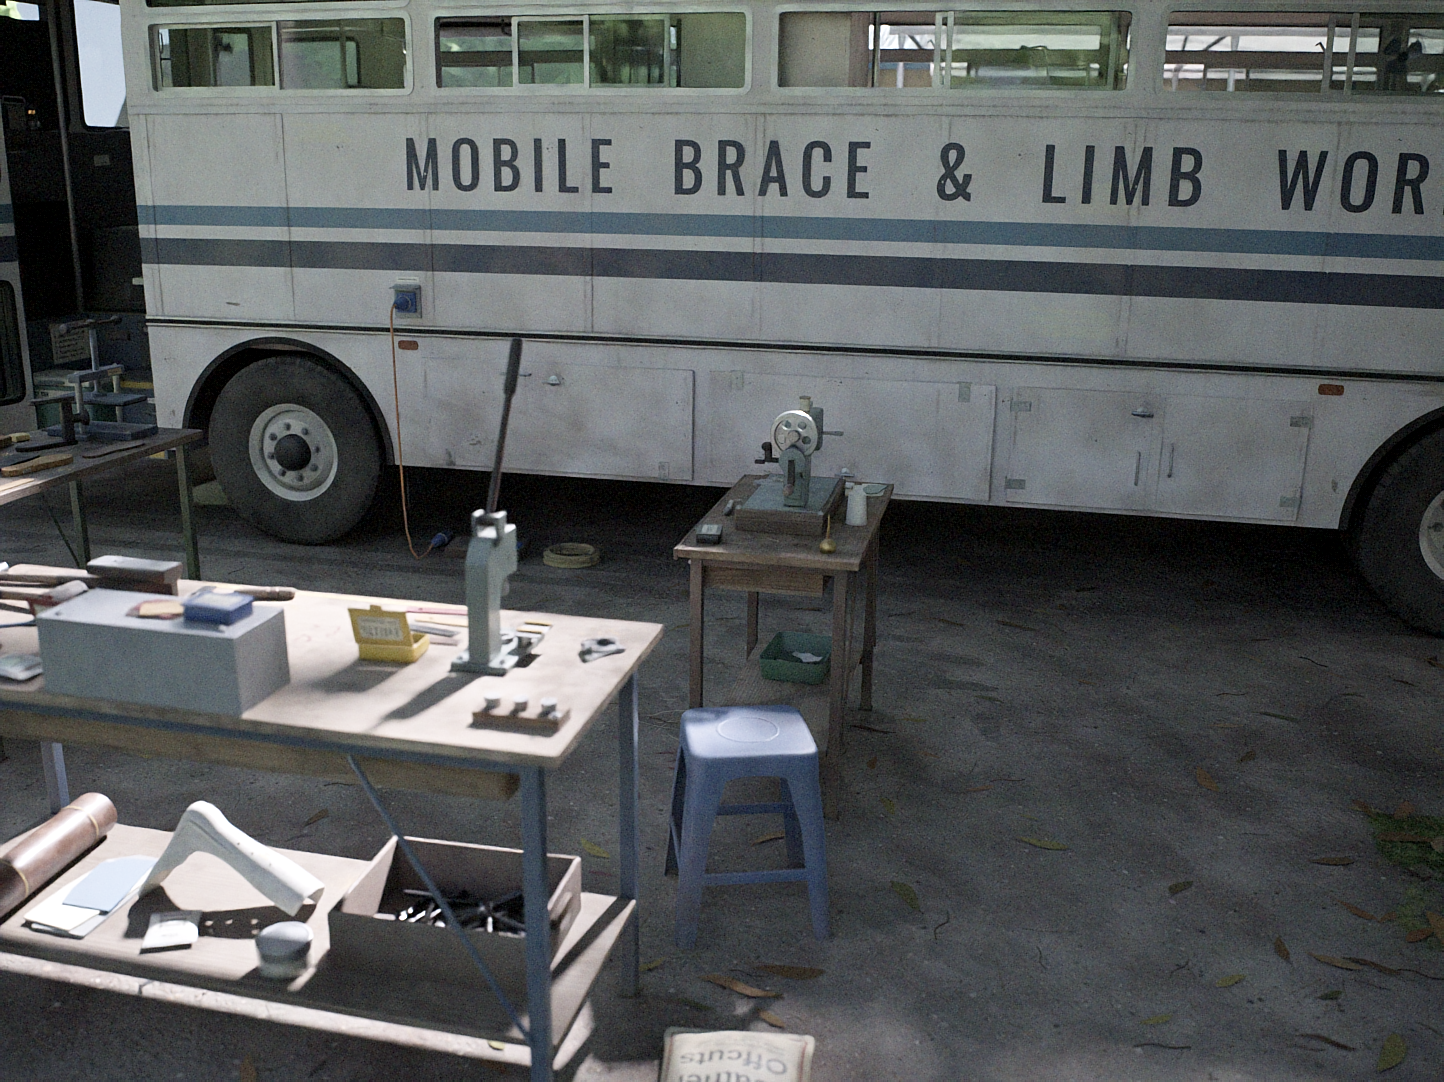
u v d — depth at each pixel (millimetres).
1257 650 4825
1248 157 4626
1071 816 3563
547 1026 2192
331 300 5564
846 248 5027
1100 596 5420
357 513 5845
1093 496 5040
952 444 5111
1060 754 3944
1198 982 2829
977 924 3046
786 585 3423
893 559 5893
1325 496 4868
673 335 5269
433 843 2659
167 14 5393
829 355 5150
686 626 4982
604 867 3274
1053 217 4829
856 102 4878
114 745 2331
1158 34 4588
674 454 5376
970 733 4084
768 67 4916
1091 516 6676
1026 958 2914
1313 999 2769
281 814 3507
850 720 4169
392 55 7680
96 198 6751
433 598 5271
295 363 5723
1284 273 4699
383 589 5372
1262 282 4724
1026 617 5154
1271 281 4716
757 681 3942
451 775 2186
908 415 5120
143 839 2880
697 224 5131
